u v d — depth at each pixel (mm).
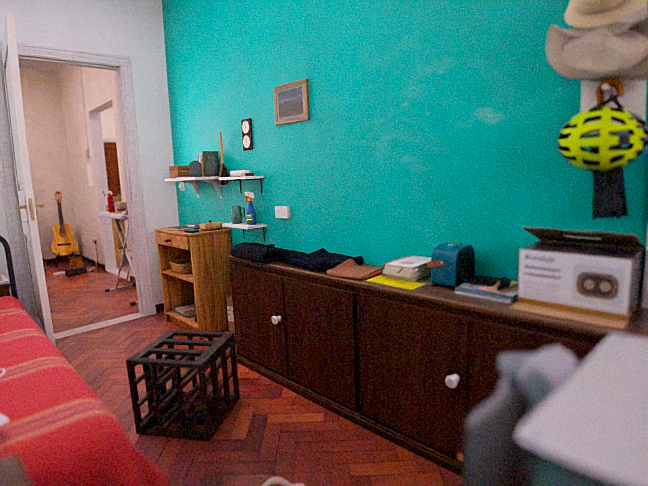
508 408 649
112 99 4650
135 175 3507
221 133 3044
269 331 2390
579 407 522
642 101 1298
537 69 1535
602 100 1342
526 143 1603
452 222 1879
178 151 3655
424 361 1650
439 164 1885
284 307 2256
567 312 1350
